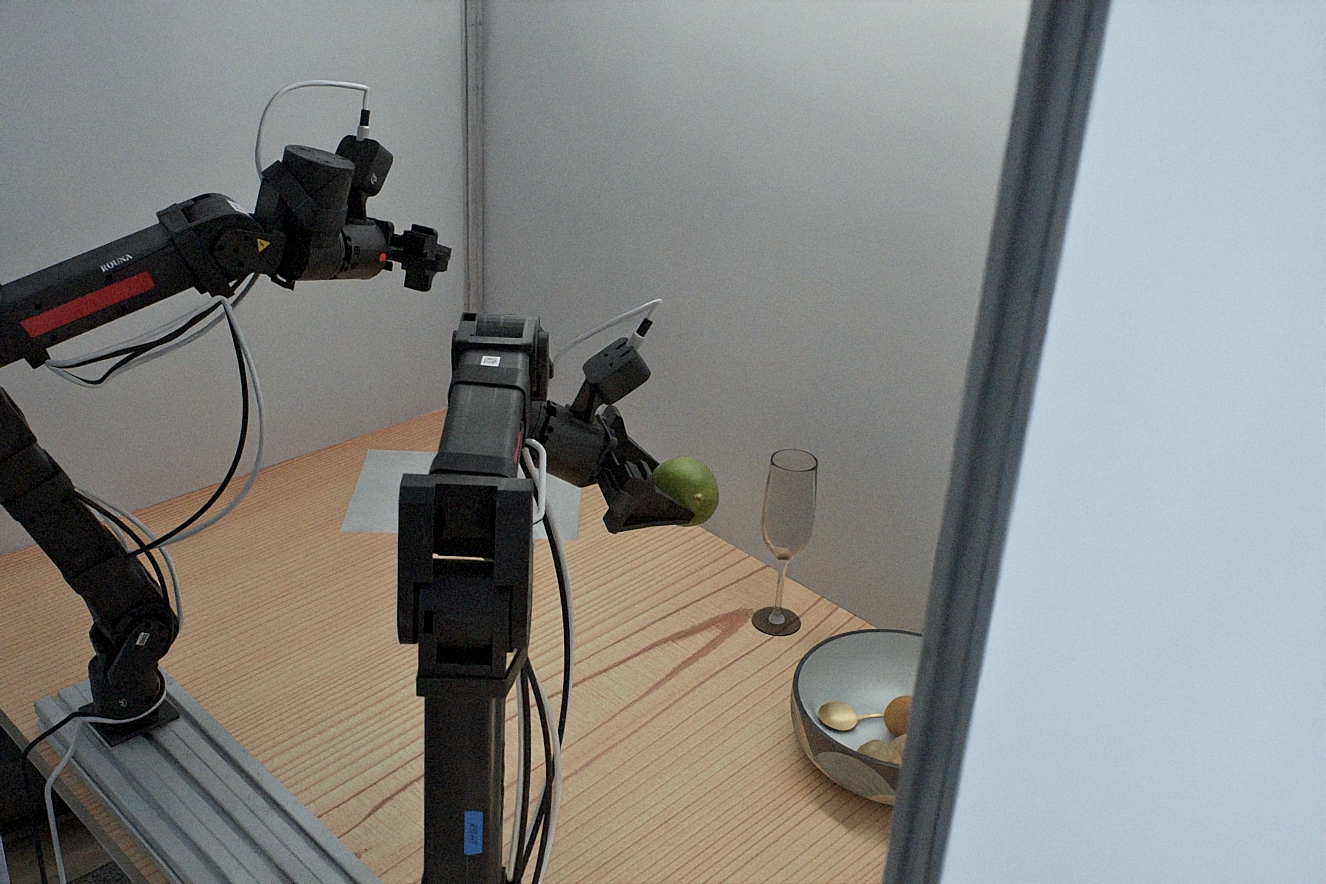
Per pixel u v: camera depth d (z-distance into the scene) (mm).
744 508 1803
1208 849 800
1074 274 442
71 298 1194
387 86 1859
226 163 1742
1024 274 443
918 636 1553
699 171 1689
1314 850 990
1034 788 581
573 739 1488
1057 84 417
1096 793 636
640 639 1649
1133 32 413
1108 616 568
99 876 2460
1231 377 564
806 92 1539
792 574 1774
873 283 1548
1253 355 571
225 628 1624
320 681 1549
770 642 1658
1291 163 526
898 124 1465
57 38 1550
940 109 1423
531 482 941
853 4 1462
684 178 1711
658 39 1676
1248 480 621
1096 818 648
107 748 1384
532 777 1433
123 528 1292
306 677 1554
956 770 526
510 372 1063
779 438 1721
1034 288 443
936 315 1499
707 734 1507
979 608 495
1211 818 780
